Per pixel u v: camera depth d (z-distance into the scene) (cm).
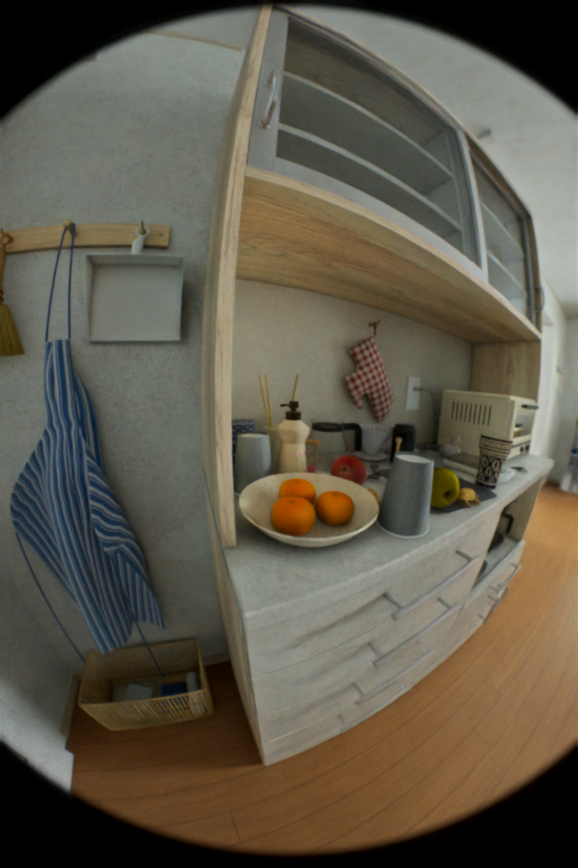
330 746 44.3
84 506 41.9
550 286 158.9
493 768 25.1
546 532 145.1
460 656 70.3
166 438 55.4
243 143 19.4
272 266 46.5
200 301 52.4
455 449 68.8
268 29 13.2
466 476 54.9
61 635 48.2
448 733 41.4
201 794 27.1
